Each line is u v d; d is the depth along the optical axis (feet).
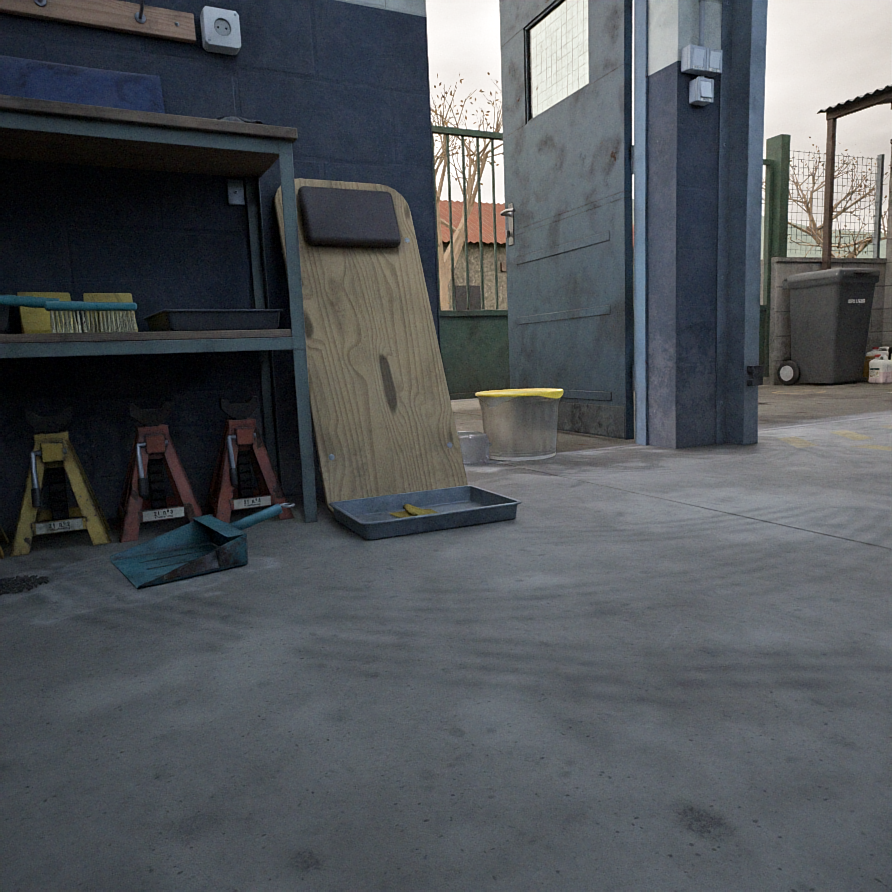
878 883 1.684
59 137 5.020
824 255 20.448
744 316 8.591
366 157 6.693
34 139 5.051
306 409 5.457
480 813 1.970
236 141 5.067
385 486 5.949
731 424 8.905
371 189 6.667
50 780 2.234
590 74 9.450
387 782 2.129
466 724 2.437
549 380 10.980
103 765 2.299
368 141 6.687
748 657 2.871
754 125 8.356
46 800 2.134
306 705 2.620
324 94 6.474
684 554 4.300
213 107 6.086
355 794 2.079
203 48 6.014
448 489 6.012
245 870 1.797
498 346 16.546
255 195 6.245
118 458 6.014
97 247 5.806
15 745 2.453
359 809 2.010
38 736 2.503
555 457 8.395
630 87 8.908
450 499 6.019
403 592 3.816
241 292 6.317
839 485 6.136
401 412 6.187
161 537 4.857
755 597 3.536
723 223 8.643
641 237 8.814
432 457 6.191
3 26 5.425
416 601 3.668
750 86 8.271
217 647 3.192
